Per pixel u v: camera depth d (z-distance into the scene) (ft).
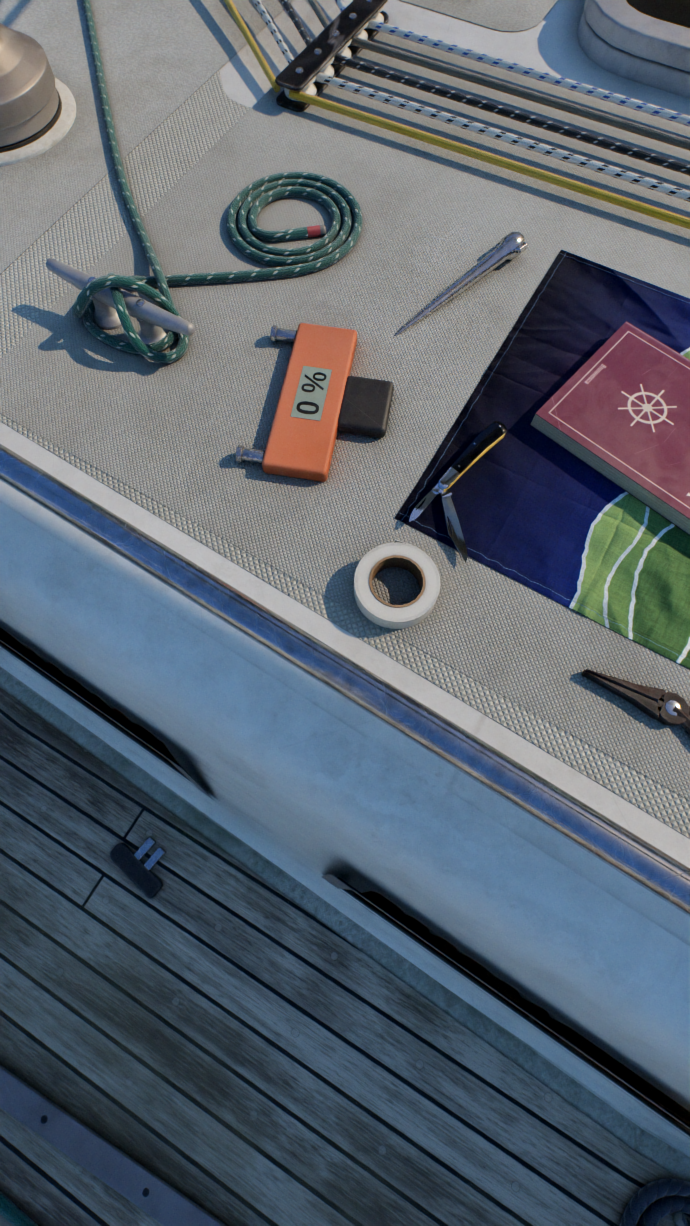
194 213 2.033
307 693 1.426
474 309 1.865
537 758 1.367
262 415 1.722
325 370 1.717
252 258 1.939
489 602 1.505
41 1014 2.372
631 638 1.464
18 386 1.767
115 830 2.621
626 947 1.237
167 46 2.389
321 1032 2.344
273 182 2.045
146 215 2.031
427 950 2.234
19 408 1.737
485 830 1.315
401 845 1.347
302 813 1.489
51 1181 2.183
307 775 1.396
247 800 1.736
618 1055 1.462
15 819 2.641
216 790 2.061
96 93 2.281
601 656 1.451
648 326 1.830
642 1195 2.133
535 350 1.799
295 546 1.566
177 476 1.648
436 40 2.305
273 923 2.484
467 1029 2.344
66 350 1.816
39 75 2.057
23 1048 2.332
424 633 1.476
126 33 2.424
